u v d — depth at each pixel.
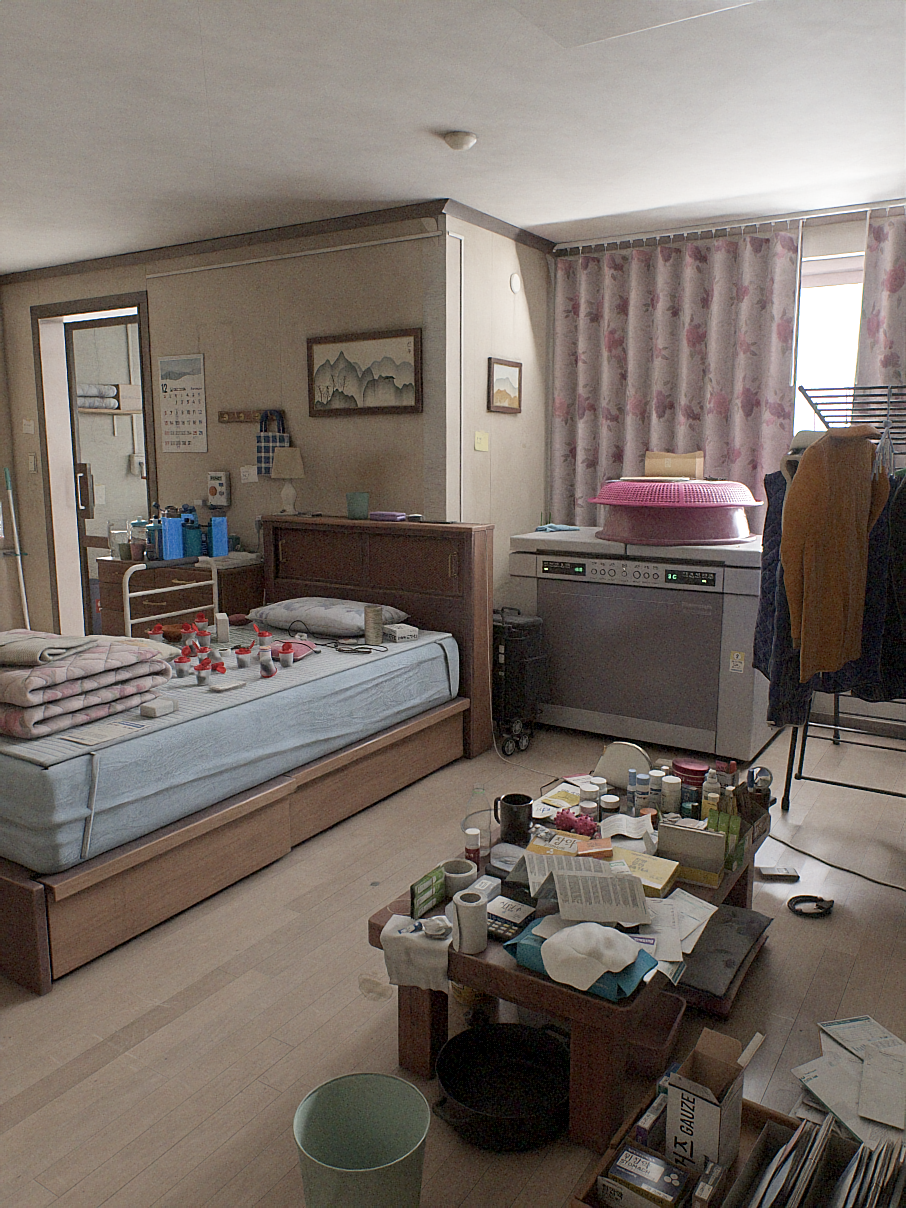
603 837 2.215
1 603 5.678
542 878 1.870
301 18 2.178
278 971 2.285
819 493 2.530
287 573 4.303
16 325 5.458
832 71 2.487
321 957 2.348
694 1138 1.503
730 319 4.234
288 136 3.003
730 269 4.192
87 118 2.838
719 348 4.227
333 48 2.342
